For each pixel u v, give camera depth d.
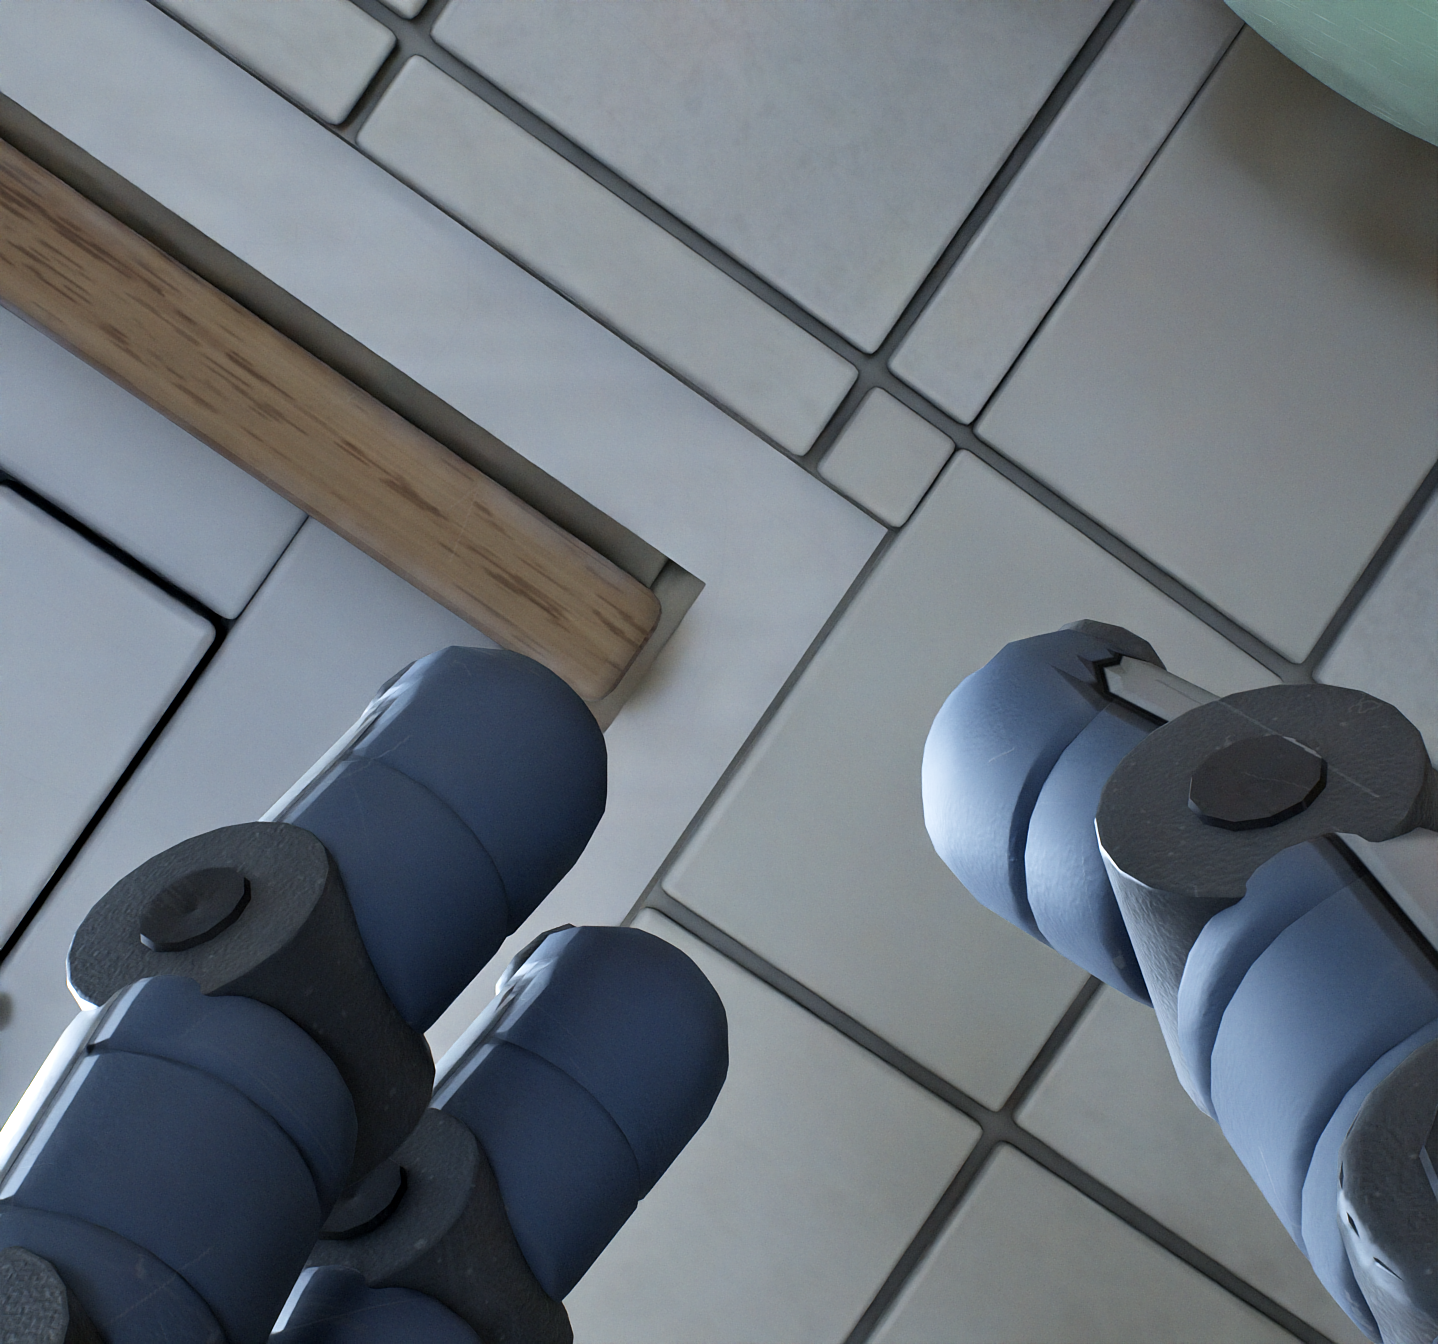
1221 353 0.569
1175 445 0.568
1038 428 0.563
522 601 0.522
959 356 0.559
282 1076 0.161
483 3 0.536
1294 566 0.575
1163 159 0.564
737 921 0.559
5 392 0.635
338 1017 0.168
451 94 0.537
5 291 0.502
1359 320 0.574
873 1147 0.569
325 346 0.549
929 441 0.559
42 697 0.635
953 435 0.565
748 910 0.560
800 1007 0.565
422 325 0.550
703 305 0.548
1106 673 0.179
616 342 0.557
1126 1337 0.581
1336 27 0.427
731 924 0.559
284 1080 0.161
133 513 0.642
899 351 0.557
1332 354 0.573
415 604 0.655
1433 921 0.150
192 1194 0.154
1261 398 0.571
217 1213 0.154
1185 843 0.162
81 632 0.635
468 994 0.562
